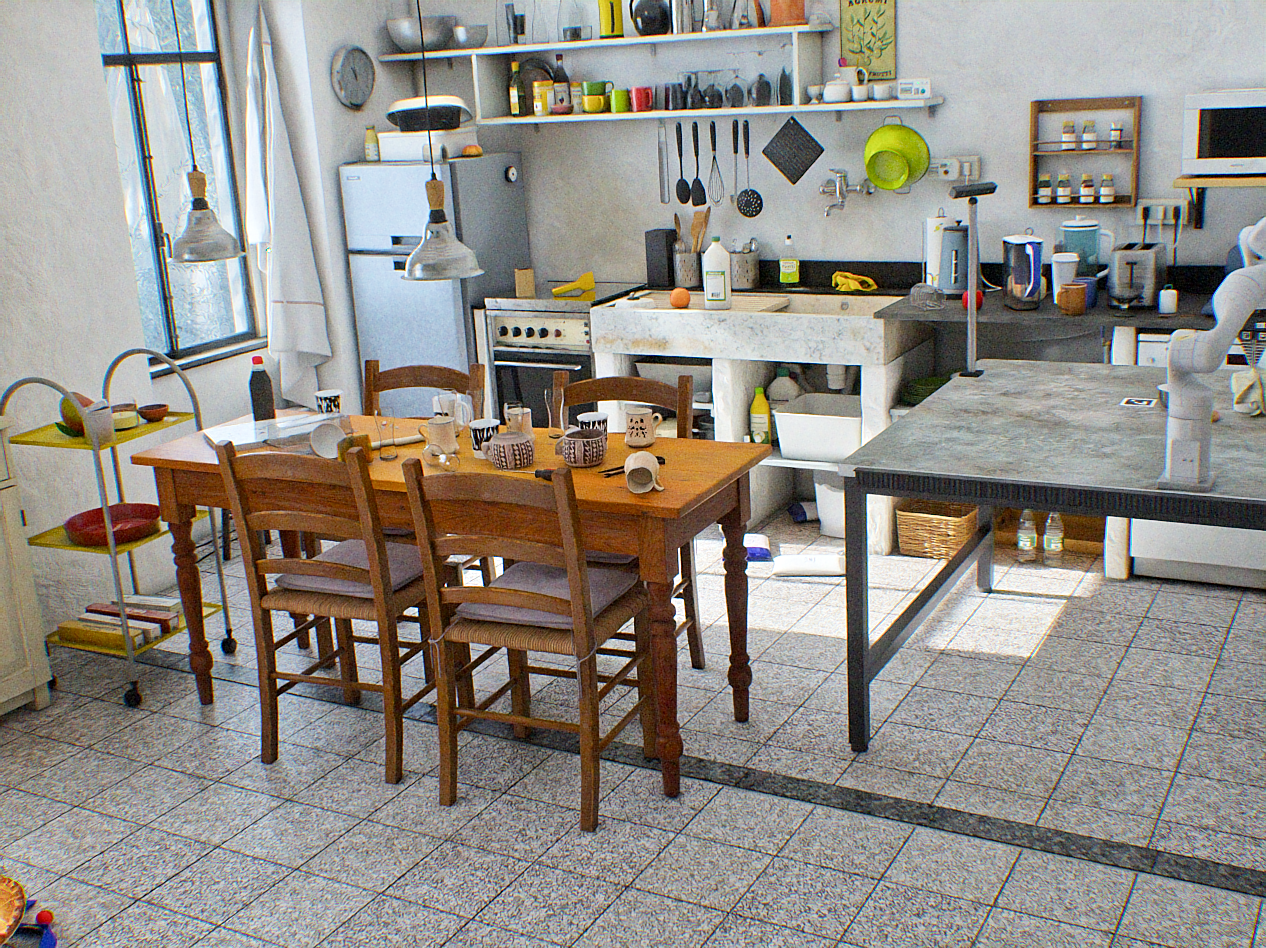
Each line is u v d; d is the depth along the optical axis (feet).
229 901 10.574
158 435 17.065
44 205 15.390
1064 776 11.639
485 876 10.698
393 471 12.206
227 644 15.189
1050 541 16.242
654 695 12.211
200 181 13.400
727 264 17.406
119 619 14.589
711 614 15.508
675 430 18.313
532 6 19.423
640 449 12.426
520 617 11.327
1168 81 15.812
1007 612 15.066
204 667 13.847
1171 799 11.188
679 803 11.582
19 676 13.763
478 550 11.000
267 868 10.991
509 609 11.411
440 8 20.146
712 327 17.246
